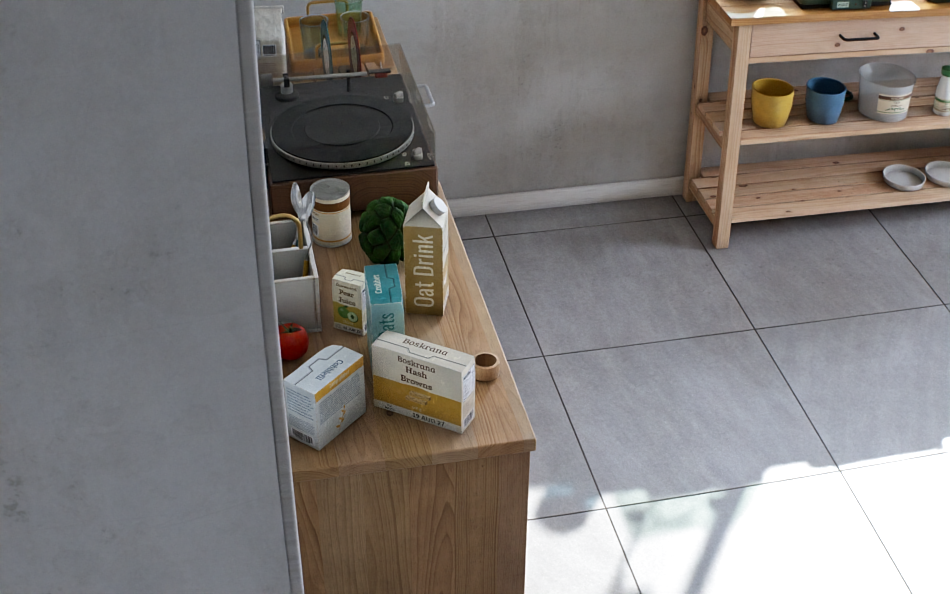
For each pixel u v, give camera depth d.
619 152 4.412
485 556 2.469
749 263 4.214
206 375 0.957
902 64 4.437
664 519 3.332
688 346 3.881
